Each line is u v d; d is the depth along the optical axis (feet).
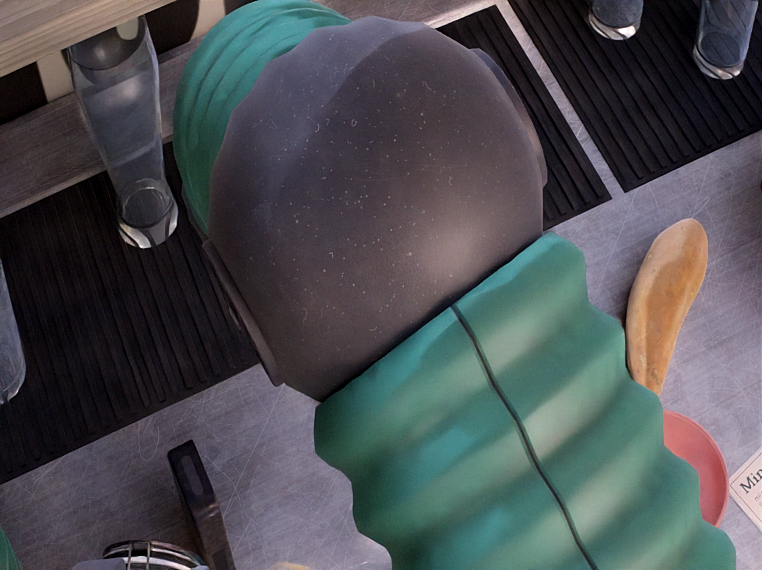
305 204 1.119
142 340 4.204
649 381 3.949
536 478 1.121
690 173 4.471
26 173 4.435
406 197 1.113
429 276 1.125
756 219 4.370
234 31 1.485
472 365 1.117
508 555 1.113
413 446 1.141
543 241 1.189
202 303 4.276
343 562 3.836
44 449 4.036
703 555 1.167
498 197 1.148
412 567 1.178
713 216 4.382
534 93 4.653
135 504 3.945
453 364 1.113
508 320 1.122
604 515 1.129
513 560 1.115
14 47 3.087
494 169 1.150
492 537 1.117
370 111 1.124
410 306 1.127
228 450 4.025
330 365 1.163
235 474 3.985
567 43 4.763
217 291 4.284
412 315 1.132
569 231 4.371
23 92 4.258
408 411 1.126
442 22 4.839
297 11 1.452
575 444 1.132
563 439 1.130
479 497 1.127
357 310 1.126
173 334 4.212
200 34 4.446
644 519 1.132
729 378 4.081
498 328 1.119
